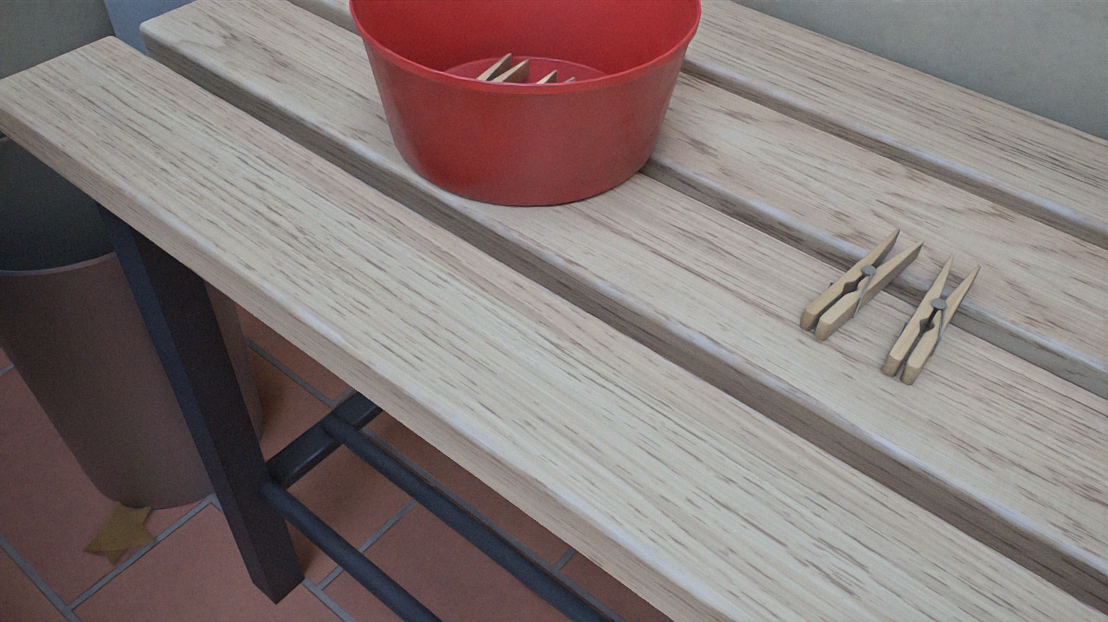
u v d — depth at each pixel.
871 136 0.460
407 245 0.385
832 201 0.416
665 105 0.407
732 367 0.347
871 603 0.276
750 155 0.439
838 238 0.398
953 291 0.376
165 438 0.736
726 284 0.374
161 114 0.447
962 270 0.385
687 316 0.360
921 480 0.317
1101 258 0.394
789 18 0.549
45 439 0.850
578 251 0.386
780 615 0.272
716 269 0.380
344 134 0.440
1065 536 0.295
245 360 0.795
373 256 0.379
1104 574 0.289
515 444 0.313
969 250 0.395
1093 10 0.443
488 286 0.369
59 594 0.743
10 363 0.914
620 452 0.313
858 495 0.303
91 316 0.622
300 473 0.686
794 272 0.381
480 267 0.376
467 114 0.364
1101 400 0.337
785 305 0.367
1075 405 0.334
